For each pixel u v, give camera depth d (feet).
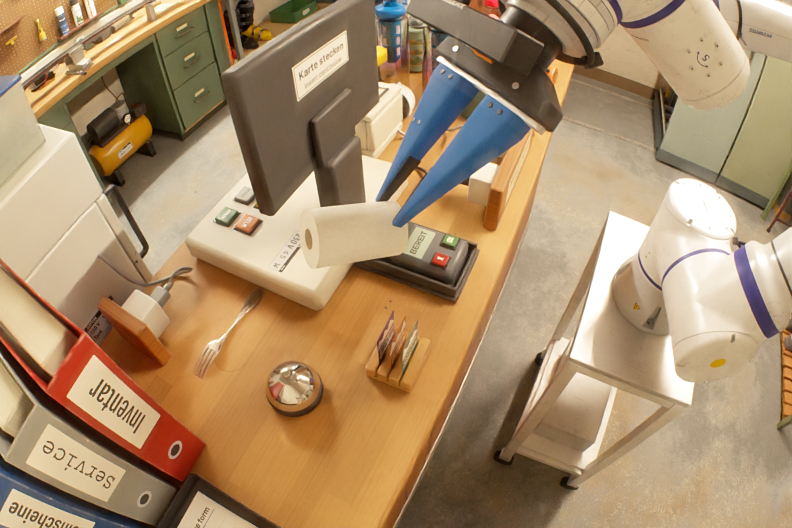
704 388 5.062
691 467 4.397
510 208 2.839
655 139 8.469
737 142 6.674
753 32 1.103
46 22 5.584
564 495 4.432
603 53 9.588
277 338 2.296
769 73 5.258
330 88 1.981
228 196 2.729
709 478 4.248
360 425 2.001
